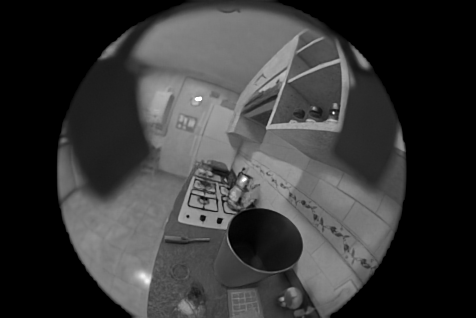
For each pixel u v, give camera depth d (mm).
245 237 350
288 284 236
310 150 302
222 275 196
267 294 196
